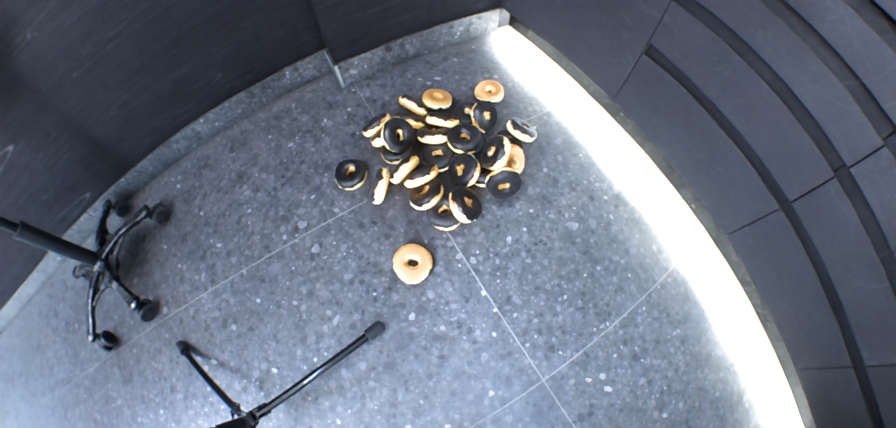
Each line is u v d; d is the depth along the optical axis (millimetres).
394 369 592
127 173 693
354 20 736
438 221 691
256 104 872
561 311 638
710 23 412
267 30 698
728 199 549
